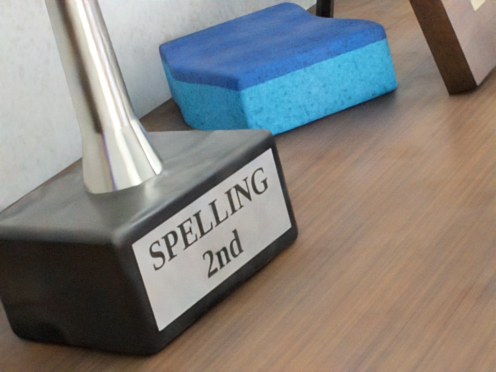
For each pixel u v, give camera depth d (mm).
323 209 364
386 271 312
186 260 307
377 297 299
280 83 439
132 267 292
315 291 312
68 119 487
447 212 337
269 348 289
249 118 439
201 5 568
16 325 329
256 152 329
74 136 490
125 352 305
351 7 618
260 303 314
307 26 477
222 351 294
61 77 484
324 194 376
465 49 429
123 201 308
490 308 278
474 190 347
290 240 343
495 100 418
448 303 286
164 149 342
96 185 320
